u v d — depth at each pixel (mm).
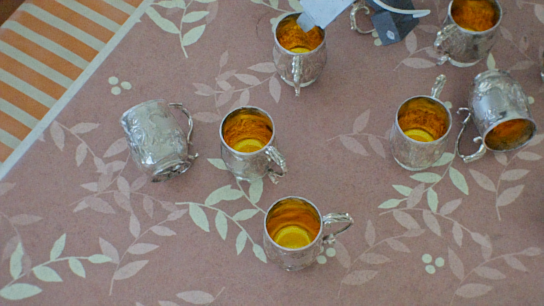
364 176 1238
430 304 1149
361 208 1215
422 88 1304
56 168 1248
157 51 1340
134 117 1196
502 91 1203
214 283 1168
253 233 1200
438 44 1227
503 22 1357
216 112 1291
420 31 1352
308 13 1202
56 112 1287
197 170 1247
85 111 1290
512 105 1191
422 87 1305
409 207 1214
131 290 1165
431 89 1303
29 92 1611
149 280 1171
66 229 1208
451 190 1225
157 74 1322
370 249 1186
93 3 1702
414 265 1175
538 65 1319
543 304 1147
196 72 1324
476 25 1327
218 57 1336
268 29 1359
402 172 1240
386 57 1331
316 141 1266
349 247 1188
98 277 1174
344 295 1157
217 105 1297
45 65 1637
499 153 1251
